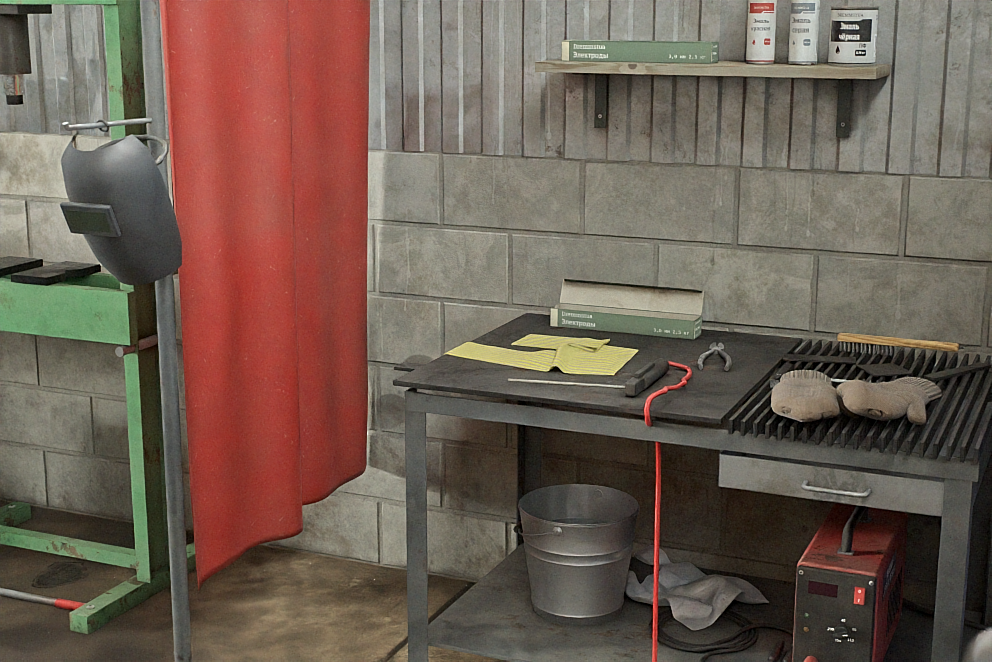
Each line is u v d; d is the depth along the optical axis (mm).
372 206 3966
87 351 4472
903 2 3304
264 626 3798
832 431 2755
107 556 4052
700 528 3772
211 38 3202
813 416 2760
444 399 3108
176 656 3303
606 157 3671
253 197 3380
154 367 3942
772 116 3484
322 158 3704
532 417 3032
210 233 3265
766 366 3237
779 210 3517
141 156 2863
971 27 3257
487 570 4058
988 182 3311
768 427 2801
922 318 3433
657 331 3522
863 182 3422
